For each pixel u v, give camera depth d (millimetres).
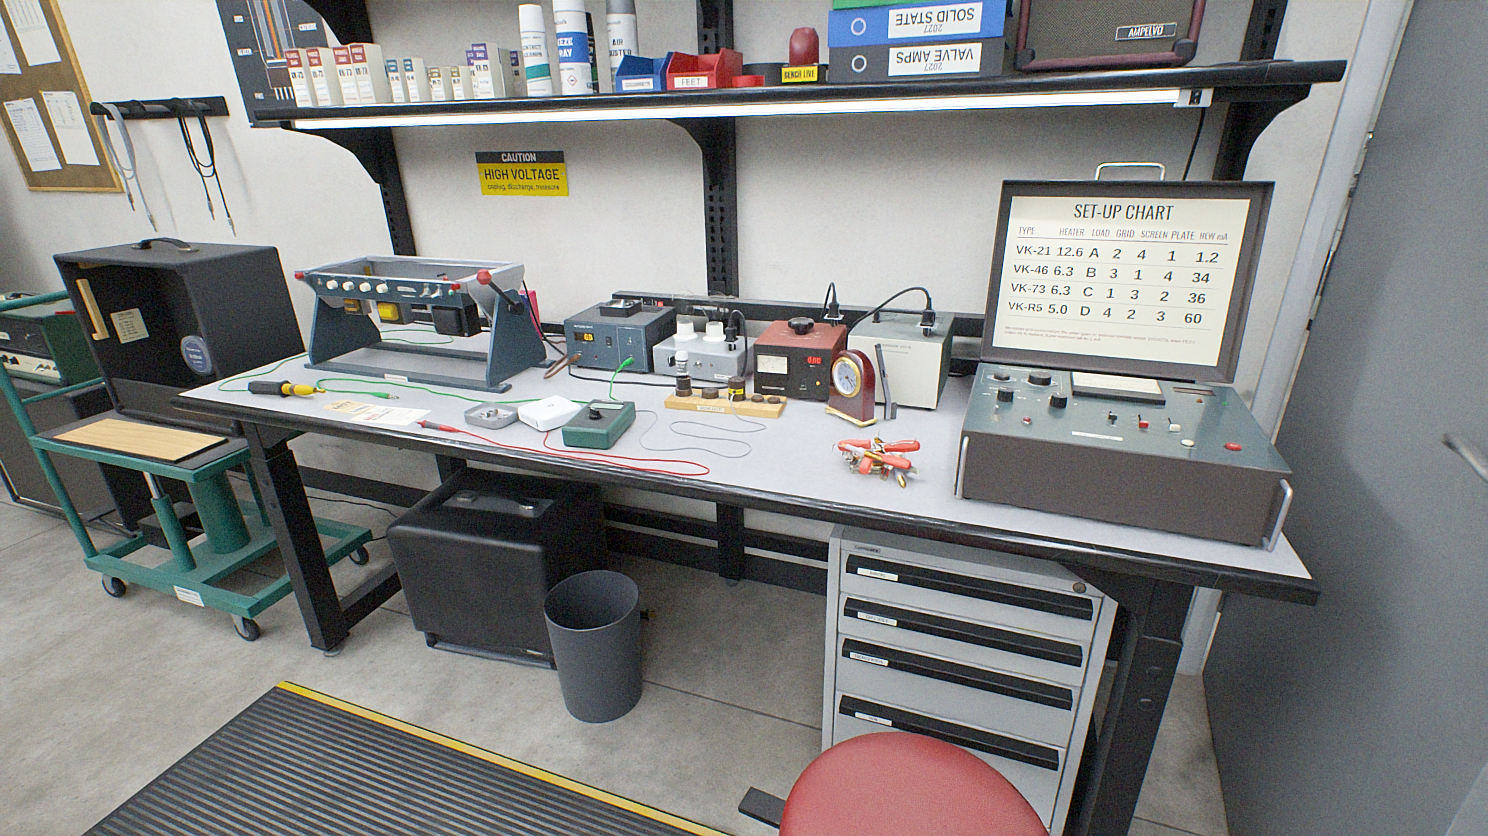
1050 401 1096
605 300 1994
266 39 2071
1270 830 1184
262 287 1888
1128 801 1151
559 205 1931
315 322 1731
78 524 2103
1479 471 672
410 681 1823
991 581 1168
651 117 1404
